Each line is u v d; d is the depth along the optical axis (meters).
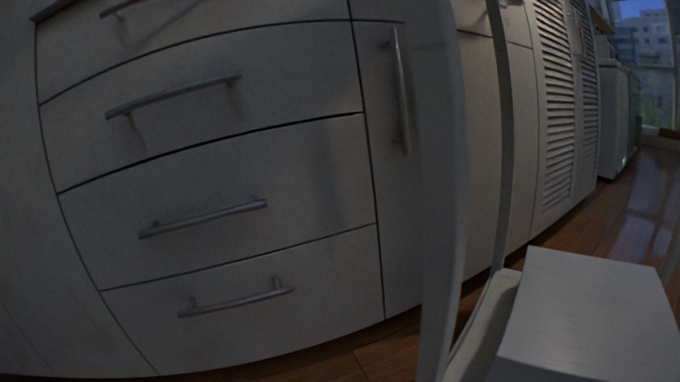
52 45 0.168
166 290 0.349
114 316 0.321
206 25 0.274
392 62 0.385
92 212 0.272
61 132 0.220
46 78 0.180
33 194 0.211
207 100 0.308
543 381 0.190
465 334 0.395
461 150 0.152
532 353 0.214
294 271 0.423
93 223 0.276
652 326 0.141
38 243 0.227
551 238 0.794
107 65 0.230
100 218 0.280
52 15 0.150
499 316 0.393
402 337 0.566
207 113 0.313
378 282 0.495
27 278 0.218
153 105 0.279
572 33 0.572
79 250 0.271
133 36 0.234
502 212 0.478
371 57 0.371
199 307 0.342
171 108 0.291
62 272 0.258
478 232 0.569
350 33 0.349
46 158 0.215
